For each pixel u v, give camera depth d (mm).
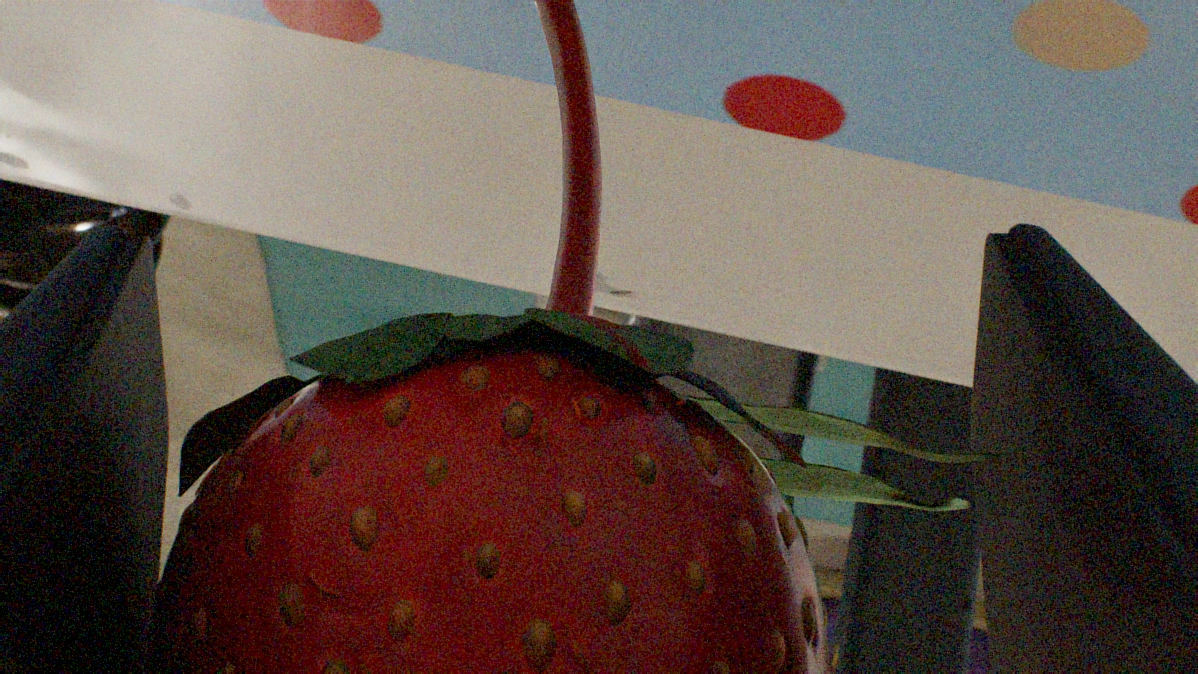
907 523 1290
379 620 84
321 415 92
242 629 86
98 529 91
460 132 300
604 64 274
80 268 96
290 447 91
